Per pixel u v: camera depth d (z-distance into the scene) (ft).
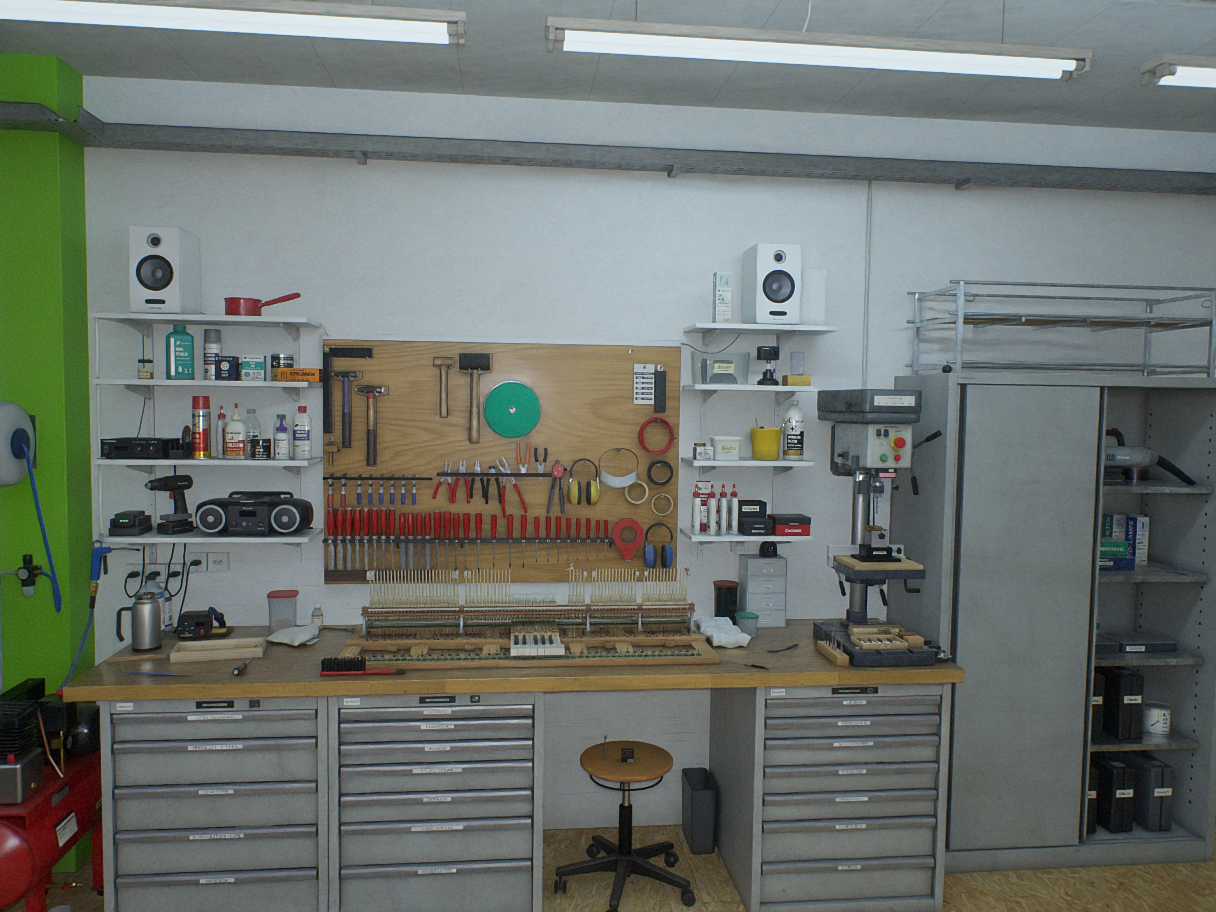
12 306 10.786
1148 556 13.028
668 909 10.635
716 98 11.834
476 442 12.072
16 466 10.295
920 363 12.743
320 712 9.726
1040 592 11.456
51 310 10.836
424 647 10.791
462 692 9.804
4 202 10.703
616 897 10.332
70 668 11.126
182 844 9.733
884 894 10.659
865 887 10.627
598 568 12.361
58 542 11.013
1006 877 11.468
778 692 10.275
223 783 10.769
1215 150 13.022
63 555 11.029
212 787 9.660
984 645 11.419
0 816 9.049
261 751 9.762
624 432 12.280
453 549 12.129
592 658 10.364
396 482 11.991
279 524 11.124
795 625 12.378
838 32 9.686
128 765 9.619
